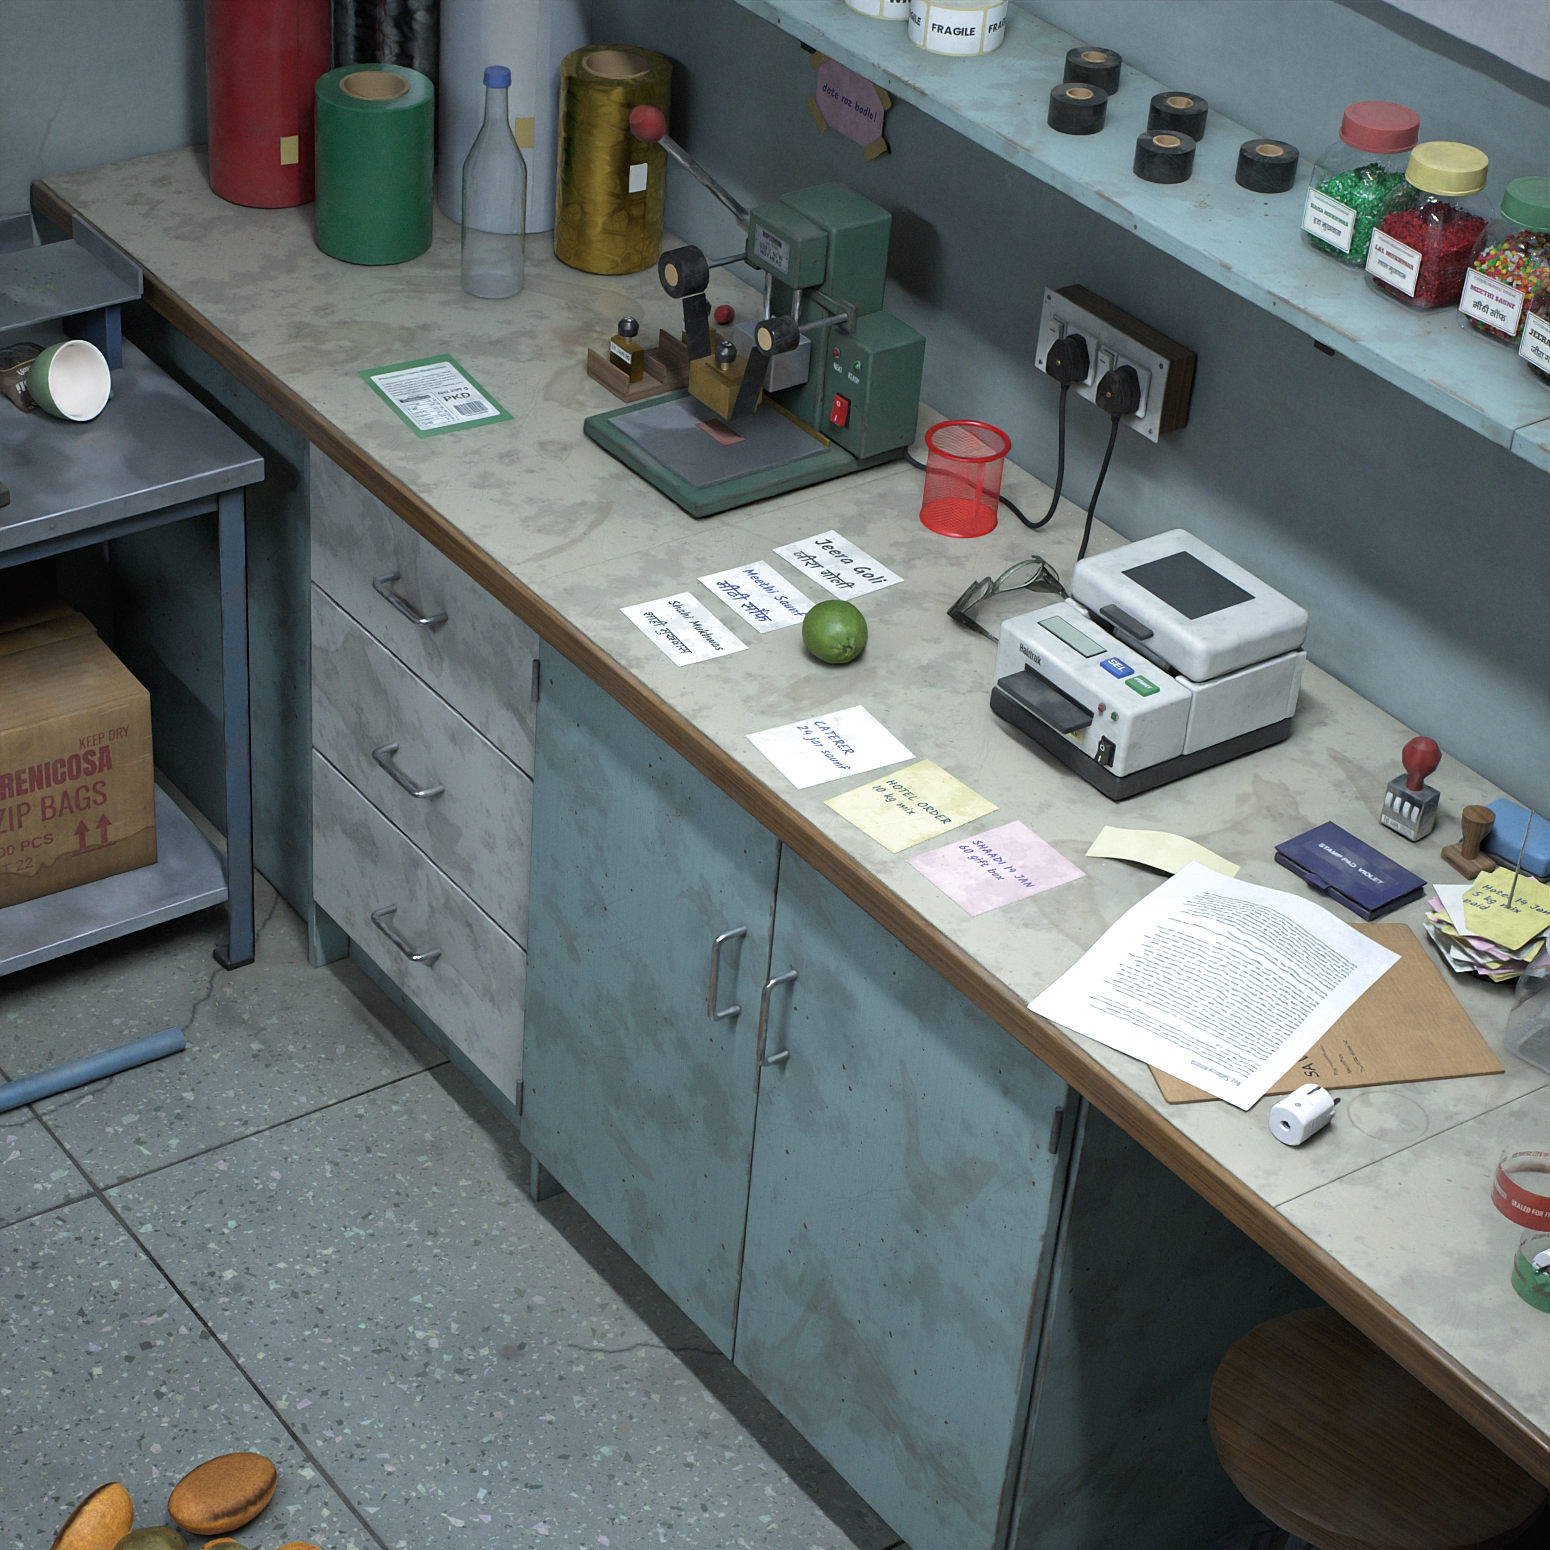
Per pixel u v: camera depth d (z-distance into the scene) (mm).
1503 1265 2706
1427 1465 3059
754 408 3660
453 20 4027
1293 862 3124
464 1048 4023
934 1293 3255
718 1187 3557
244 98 4102
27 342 4060
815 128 3867
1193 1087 2867
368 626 3896
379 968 4292
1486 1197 2772
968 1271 3191
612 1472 3649
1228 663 3183
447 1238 3939
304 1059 4193
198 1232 3933
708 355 3699
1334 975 2981
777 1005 3340
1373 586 3322
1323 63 3168
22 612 4269
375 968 4302
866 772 3238
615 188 4002
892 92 3358
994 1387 3215
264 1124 4091
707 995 3452
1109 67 3300
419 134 3995
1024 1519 3299
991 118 3268
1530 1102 2872
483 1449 3670
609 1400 3735
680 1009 3509
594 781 3517
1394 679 3337
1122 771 3183
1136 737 3166
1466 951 2991
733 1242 3565
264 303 3983
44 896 4227
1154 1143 2845
